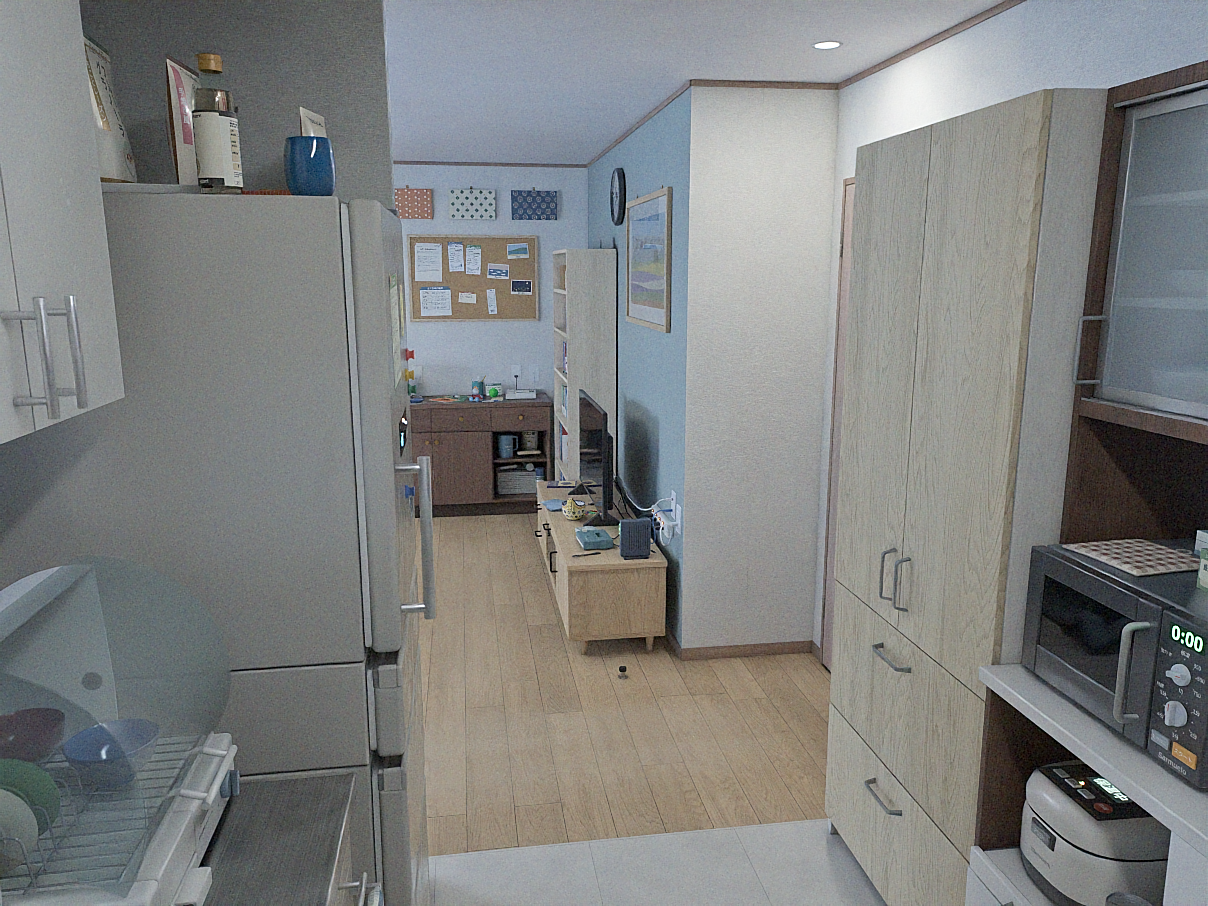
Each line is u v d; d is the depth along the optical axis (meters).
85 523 1.523
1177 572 1.633
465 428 6.241
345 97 2.092
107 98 1.601
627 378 5.162
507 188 6.408
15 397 1.054
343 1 2.054
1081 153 1.695
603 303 5.370
